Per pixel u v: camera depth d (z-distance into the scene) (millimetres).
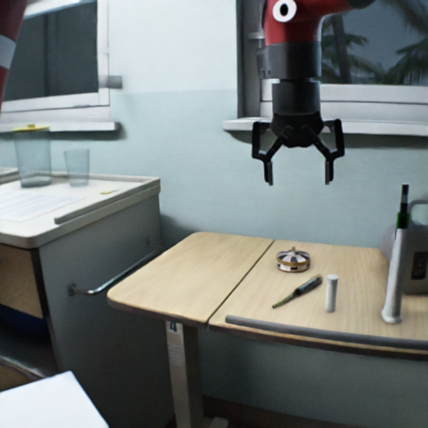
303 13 515
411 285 652
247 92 1050
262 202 1039
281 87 574
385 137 899
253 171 1032
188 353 862
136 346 966
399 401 1001
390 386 1004
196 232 1127
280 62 562
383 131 870
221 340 1170
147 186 988
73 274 742
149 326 1028
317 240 1005
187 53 1036
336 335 533
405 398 993
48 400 439
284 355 1103
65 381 481
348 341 527
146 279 749
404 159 892
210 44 1008
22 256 647
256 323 574
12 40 383
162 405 1099
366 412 1045
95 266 809
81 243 765
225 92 1019
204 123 1056
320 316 605
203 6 995
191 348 876
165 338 1115
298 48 548
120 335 898
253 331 577
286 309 632
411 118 914
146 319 1013
